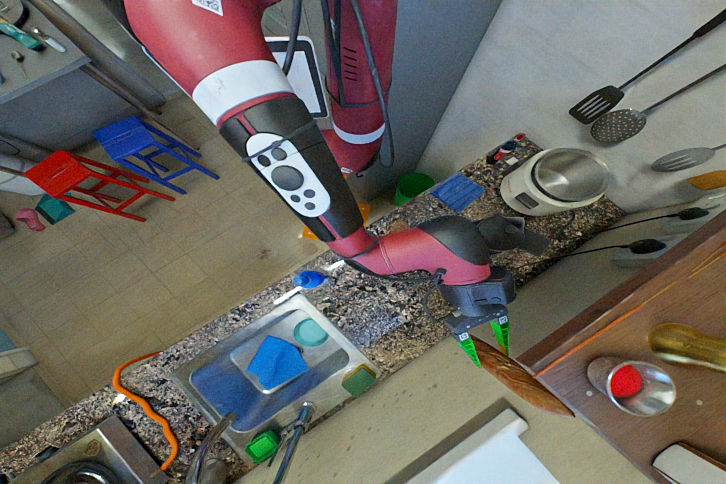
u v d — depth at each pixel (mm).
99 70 1318
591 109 542
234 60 152
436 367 565
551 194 581
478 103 804
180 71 155
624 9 435
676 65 443
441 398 457
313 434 607
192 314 1474
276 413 638
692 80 443
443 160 1203
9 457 624
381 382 652
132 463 576
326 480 434
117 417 626
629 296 213
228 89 160
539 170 703
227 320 680
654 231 562
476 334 597
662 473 181
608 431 195
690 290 213
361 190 1425
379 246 303
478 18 556
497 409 364
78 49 928
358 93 297
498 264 705
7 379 1381
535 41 564
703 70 426
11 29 864
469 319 336
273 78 169
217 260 1529
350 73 268
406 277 699
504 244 491
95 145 1666
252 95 165
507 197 692
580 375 202
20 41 877
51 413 1383
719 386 200
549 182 698
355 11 173
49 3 1083
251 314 683
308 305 683
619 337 207
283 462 454
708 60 414
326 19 167
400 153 1082
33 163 1465
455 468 305
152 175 1337
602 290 476
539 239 699
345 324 678
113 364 1427
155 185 1616
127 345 1445
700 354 179
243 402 722
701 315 210
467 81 770
